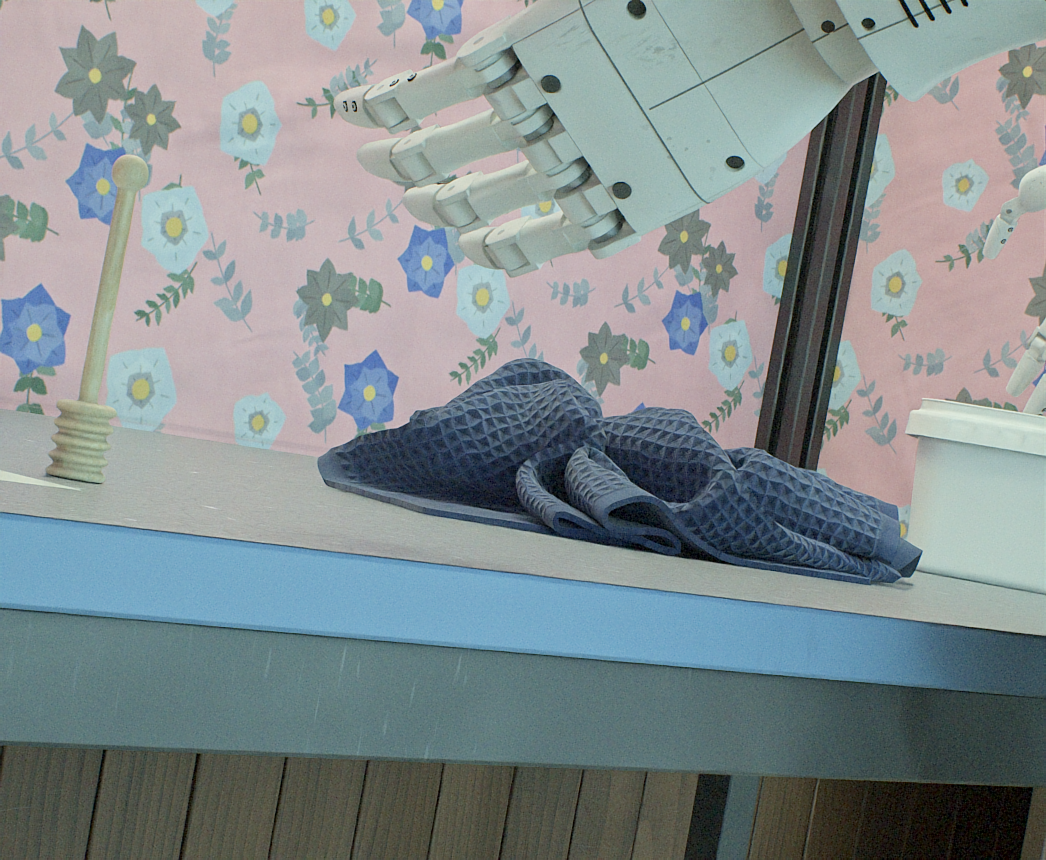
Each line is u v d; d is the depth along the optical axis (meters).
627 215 0.738
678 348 1.923
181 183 1.577
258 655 0.674
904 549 1.203
